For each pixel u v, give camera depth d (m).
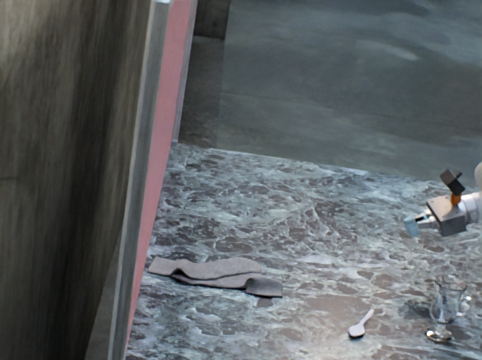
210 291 2.545
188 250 2.747
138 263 2.239
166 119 2.694
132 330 2.309
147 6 4.331
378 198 3.324
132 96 4.245
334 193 3.307
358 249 2.920
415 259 2.912
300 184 3.337
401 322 2.538
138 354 2.217
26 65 1.586
